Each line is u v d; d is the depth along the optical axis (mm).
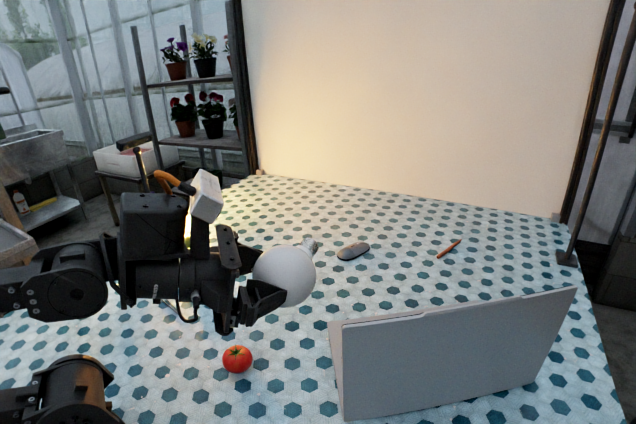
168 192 356
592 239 1578
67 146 6140
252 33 1335
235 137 2017
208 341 688
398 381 467
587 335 621
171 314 765
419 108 1167
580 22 818
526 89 970
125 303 310
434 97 1125
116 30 2415
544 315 445
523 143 1045
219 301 335
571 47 855
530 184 1089
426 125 1182
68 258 288
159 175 305
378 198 1317
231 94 4223
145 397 555
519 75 962
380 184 1374
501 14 908
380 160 1328
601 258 1588
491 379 503
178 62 1907
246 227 1151
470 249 961
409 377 466
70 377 340
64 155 2546
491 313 424
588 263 1634
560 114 949
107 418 338
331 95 1303
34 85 7767
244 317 333
